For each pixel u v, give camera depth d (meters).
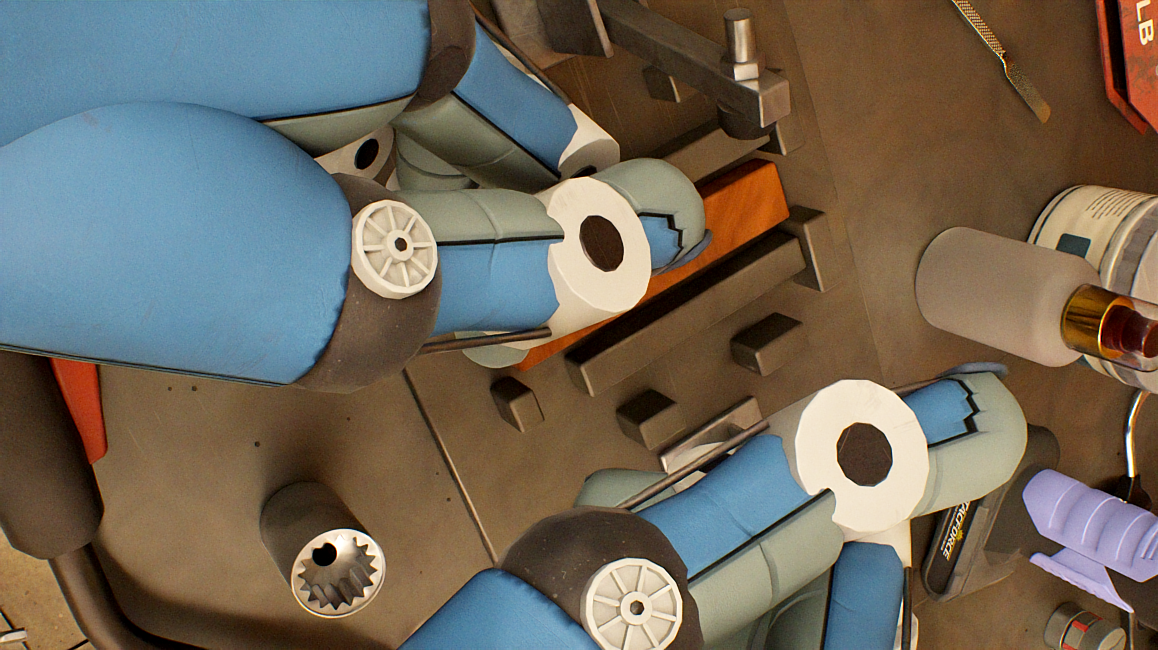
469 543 0.432
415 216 0.196
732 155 0.421
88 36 0.149
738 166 0.441
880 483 0.209
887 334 0.511
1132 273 0.485
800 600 0.221
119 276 0.158
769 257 0.440
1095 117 0.552
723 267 0.443
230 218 0.167
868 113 0.477
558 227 0.227
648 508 0.208
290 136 0.186
